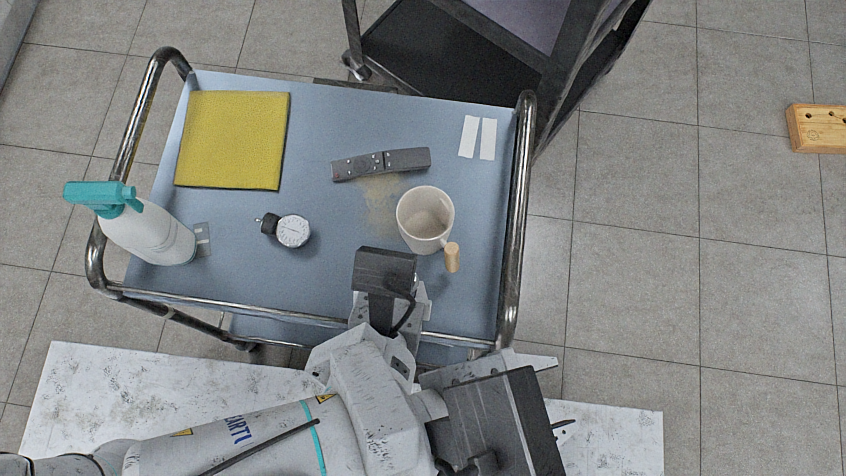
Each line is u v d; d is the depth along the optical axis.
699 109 1.902
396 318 0.724
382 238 0.932
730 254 1.746
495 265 0.917
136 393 1.018
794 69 1.949
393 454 0.360
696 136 1.871
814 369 1.637
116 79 1.954
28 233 1.782
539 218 1.786
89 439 0.994
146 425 1.001
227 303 0.851
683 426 1.592
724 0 2.039
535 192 1.813
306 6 2.042
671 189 1.813
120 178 0.864
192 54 1.983
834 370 1.635
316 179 0.965
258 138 0.979
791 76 1.940
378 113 1.004
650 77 1.942
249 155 0.970
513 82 1.716
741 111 1.899
